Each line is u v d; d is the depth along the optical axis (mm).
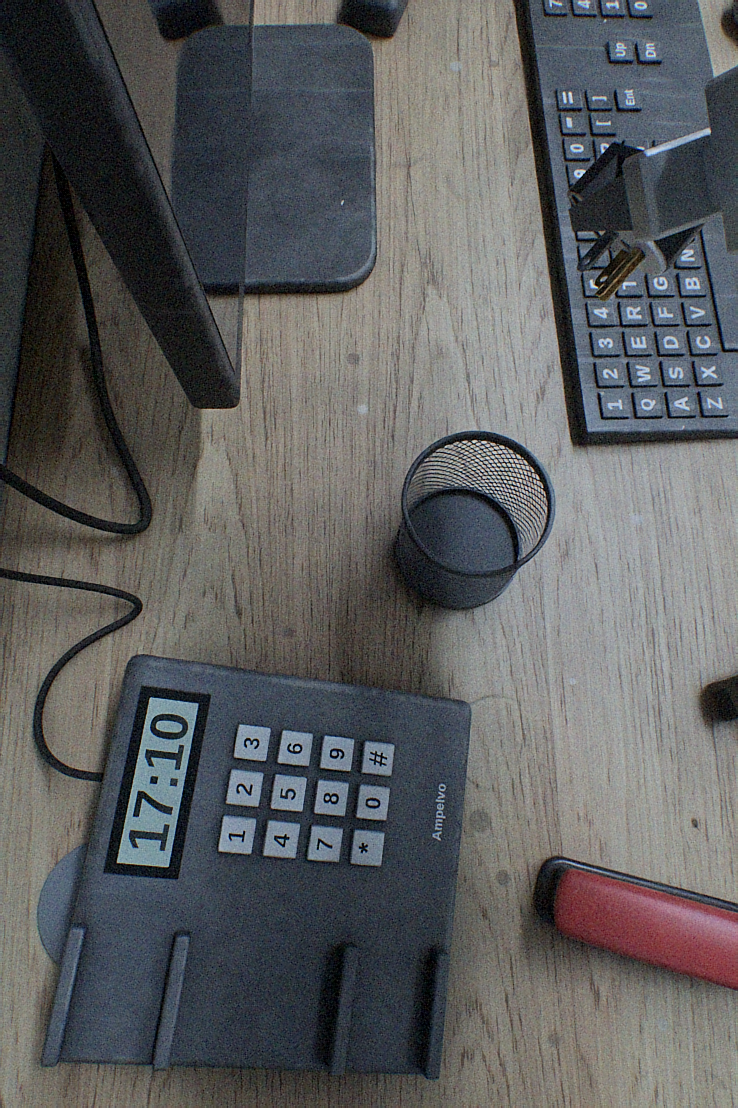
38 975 407
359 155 534
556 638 455
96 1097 392
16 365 507
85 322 513
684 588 463
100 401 491
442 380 501
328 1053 365
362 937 383
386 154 550
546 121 534
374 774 401
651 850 423
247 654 453
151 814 371
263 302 517
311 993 372
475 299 517
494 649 453
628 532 473
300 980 372
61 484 482
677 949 360
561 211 514
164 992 356
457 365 504
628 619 458
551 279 522
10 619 459
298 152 535
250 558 469
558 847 424
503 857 422
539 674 449
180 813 375
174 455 487
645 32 563
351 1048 370
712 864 421
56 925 411
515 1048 397
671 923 364
